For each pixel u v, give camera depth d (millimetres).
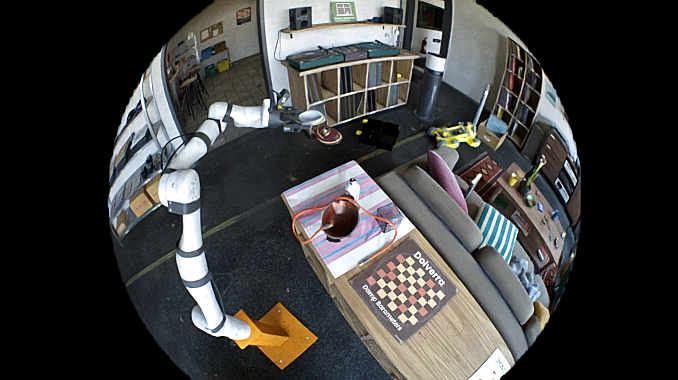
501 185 1578
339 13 1783
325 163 2256
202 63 4067
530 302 624
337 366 1176
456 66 3184
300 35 1865
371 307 735
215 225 1805
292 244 1732
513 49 1592
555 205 1973
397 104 2783
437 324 684
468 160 2354
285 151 2366
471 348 596
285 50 1927
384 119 2751
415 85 3498
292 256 1671
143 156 1609
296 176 2151
